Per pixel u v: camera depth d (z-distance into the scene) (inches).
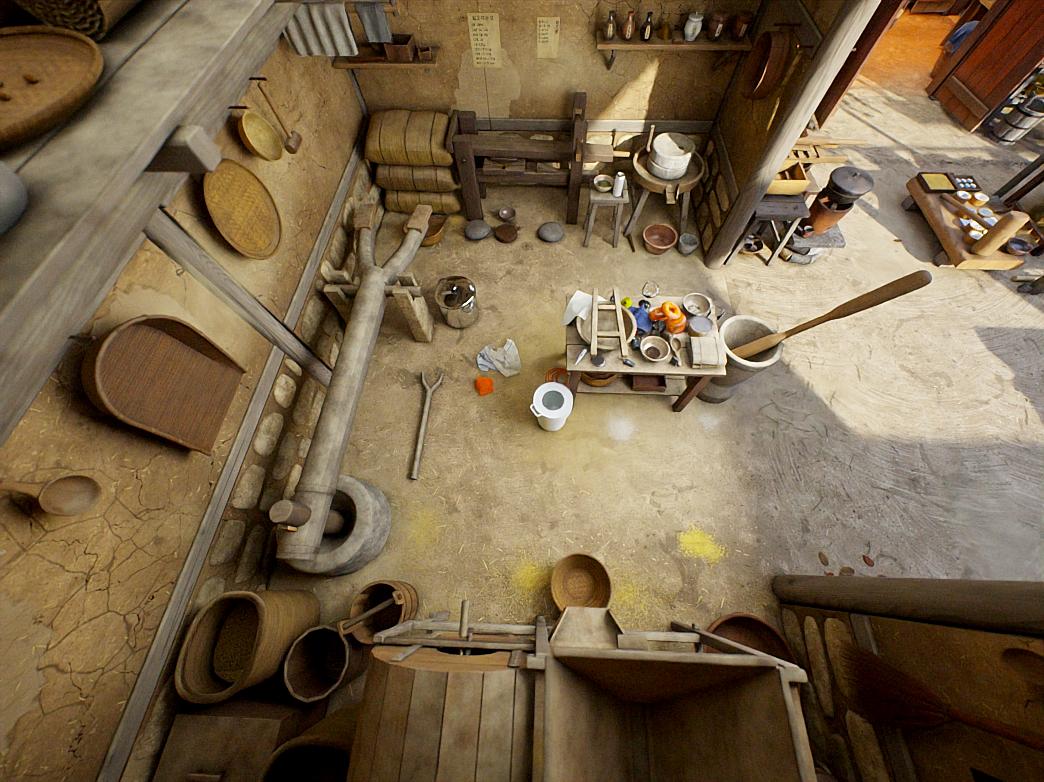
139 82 30.36
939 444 95.94
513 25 100.10
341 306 98.07
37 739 45.73
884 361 106.78
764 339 84.24
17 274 21.29
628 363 79.33
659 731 40.82
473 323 113.96
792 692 42.85
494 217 134.26
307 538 69.10
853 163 145.62
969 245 115.42
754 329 87.99
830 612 66.58
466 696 40.85
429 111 114.49
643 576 83.30
